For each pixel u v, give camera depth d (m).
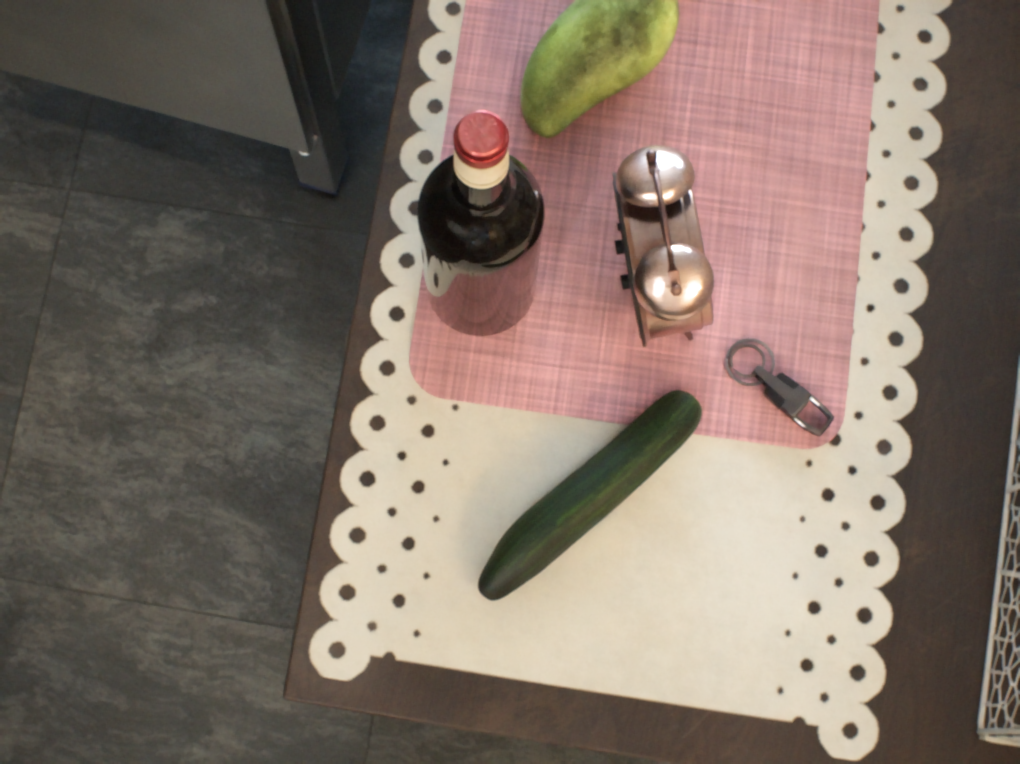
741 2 1.180
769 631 1.083
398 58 1.662
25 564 1.545
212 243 1.617
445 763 1.509
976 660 1.080
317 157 1.512
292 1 1.196
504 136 0.842
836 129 1.159
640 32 1.114
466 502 1.100
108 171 1.632
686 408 1.079
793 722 1.070
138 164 1.634
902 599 1.089
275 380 1.587
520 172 0.947
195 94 1.374
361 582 1.087
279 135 1.417
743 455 1.109
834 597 1.088
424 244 0.977
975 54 1.176
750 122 1.160
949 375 1.123
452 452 1.107
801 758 1.065
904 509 1.102
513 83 1.164
